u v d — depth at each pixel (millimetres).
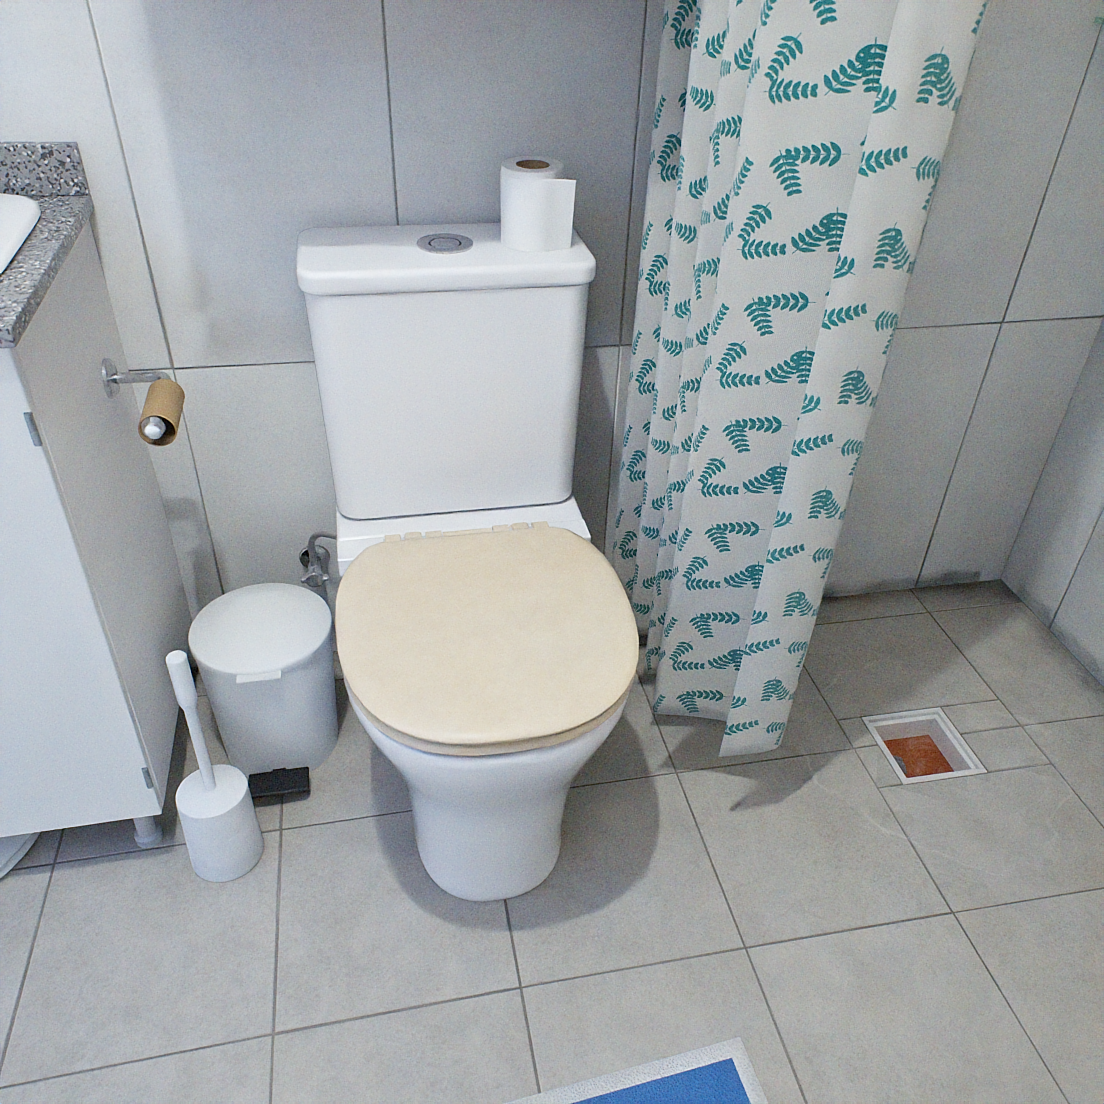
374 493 1373
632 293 1467
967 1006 1263
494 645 1133
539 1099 1146
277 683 1388
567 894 1372
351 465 1338
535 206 1219
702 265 1116
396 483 1370
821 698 1709
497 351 1277
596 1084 1162
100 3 1127
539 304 1249
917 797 1537
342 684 1696
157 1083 1153
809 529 1151
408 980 1262
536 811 1229
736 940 1324
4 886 1357
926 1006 1260
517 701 1063
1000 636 1864
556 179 1205
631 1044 1205
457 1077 1167
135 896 1349
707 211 1080
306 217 1307
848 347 1013
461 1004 1239
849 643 1831
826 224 988
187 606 1623
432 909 1346
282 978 1260
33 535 1040
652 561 1486
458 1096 1150
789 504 1120
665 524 1334
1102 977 1304
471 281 1207
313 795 1498
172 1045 1188
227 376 1414
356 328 1219
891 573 1935
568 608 1195
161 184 1249
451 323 1241
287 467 1521
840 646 1823
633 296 1470
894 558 1912
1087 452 1739
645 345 1370
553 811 1274
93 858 1398
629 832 1461
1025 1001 1272
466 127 1281
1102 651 1750
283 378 1433
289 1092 1148
